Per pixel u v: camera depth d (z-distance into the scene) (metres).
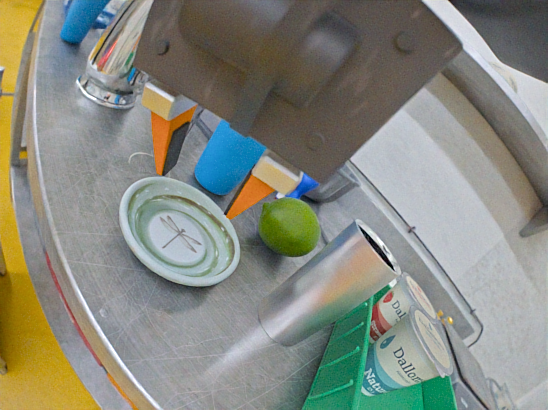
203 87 0.067
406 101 0.061
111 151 0.158
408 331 0.164
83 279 0.087
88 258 0.096
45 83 0.112
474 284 0.665
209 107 0.072
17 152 0.372
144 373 0.083
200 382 0.102
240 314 0.162
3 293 0.305
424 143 0.651
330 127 0.071
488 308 0.656
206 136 0.329
